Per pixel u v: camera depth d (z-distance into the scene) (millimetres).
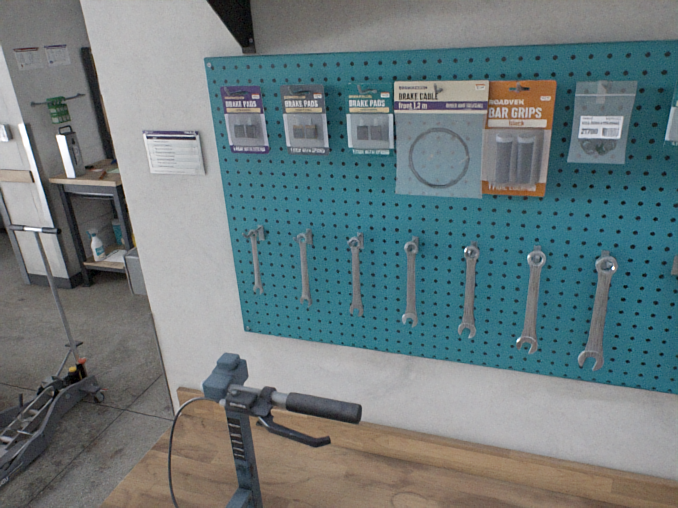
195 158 1140
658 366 973
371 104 903
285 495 1196
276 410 1343
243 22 975
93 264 4207
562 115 858
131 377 3153
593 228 913
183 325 1357
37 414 2706
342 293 1133
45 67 3877
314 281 1144
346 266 1103
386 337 1141
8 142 3867
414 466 1252
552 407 1105
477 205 962
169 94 1102
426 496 1173
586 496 1143
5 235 5528
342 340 1183
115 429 2750
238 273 1202
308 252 1119
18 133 3802
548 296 987
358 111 916
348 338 1175
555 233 937
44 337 3624
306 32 960
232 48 1018
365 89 895
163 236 1261
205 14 1008
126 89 1131
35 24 3772
